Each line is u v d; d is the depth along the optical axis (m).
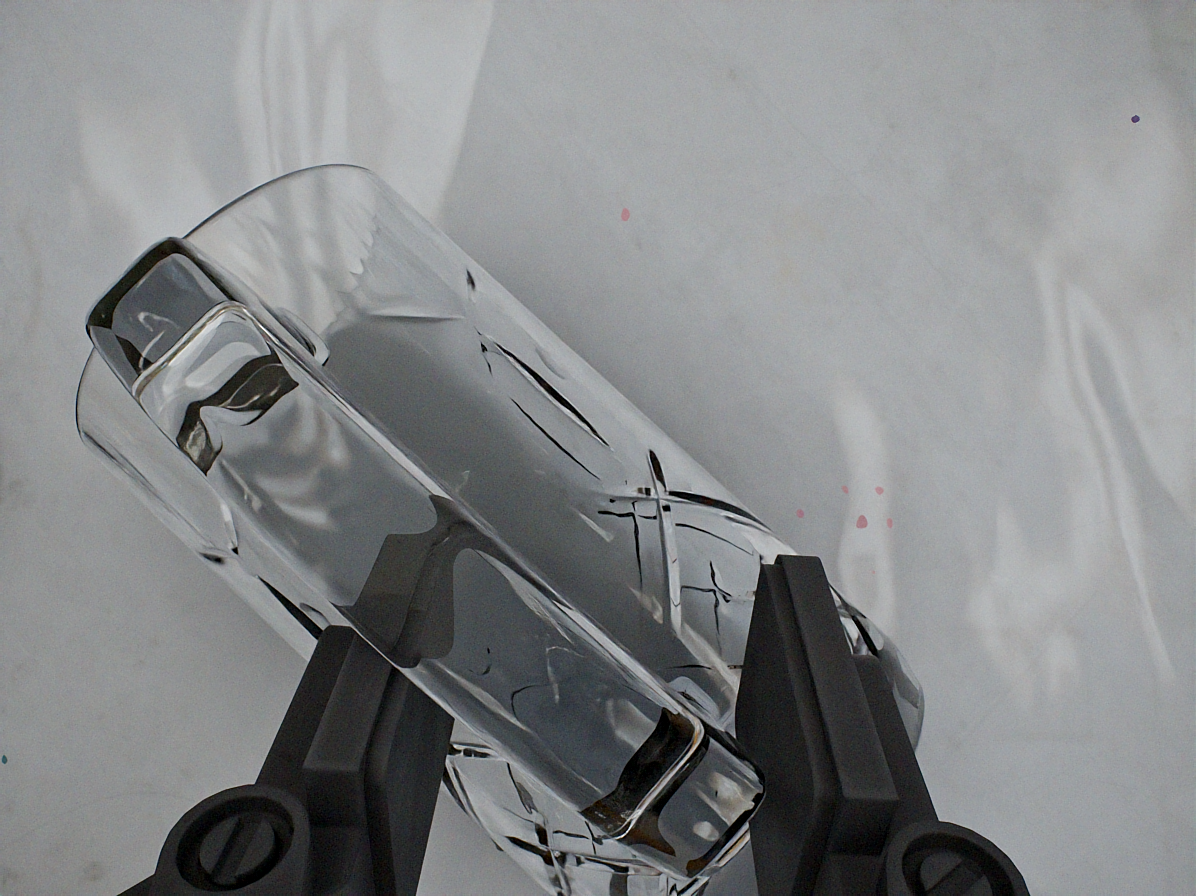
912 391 0.218
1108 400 0.219
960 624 0.213
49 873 0.207
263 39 0.226
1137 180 0.223
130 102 0.225
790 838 0.091
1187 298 0.220
